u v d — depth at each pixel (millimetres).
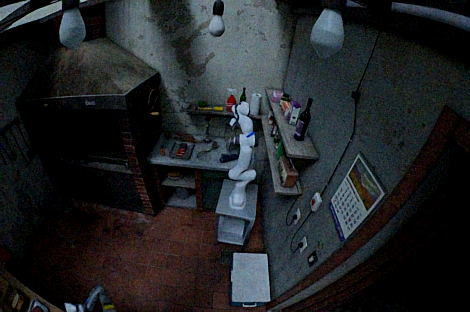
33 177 1734
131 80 1559
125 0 1432
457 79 251
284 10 1574
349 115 830
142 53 1852
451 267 1439
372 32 593
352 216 720
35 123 1633
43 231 1765
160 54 1877
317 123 1198
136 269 1812
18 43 1042
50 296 1155
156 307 1516
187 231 2351
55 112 2003
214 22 544
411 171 429
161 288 1702
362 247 623
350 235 716
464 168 313
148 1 1481
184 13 1604
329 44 207
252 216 1801
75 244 1816
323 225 974
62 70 1330
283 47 1830
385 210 522
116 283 1611
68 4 156
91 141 2131
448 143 300
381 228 528
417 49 377
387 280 964
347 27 782
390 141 549
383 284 1093
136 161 1834
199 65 1976
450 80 276
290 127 1391
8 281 633
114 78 1401
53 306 726
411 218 515
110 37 1683
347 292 886
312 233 1089
